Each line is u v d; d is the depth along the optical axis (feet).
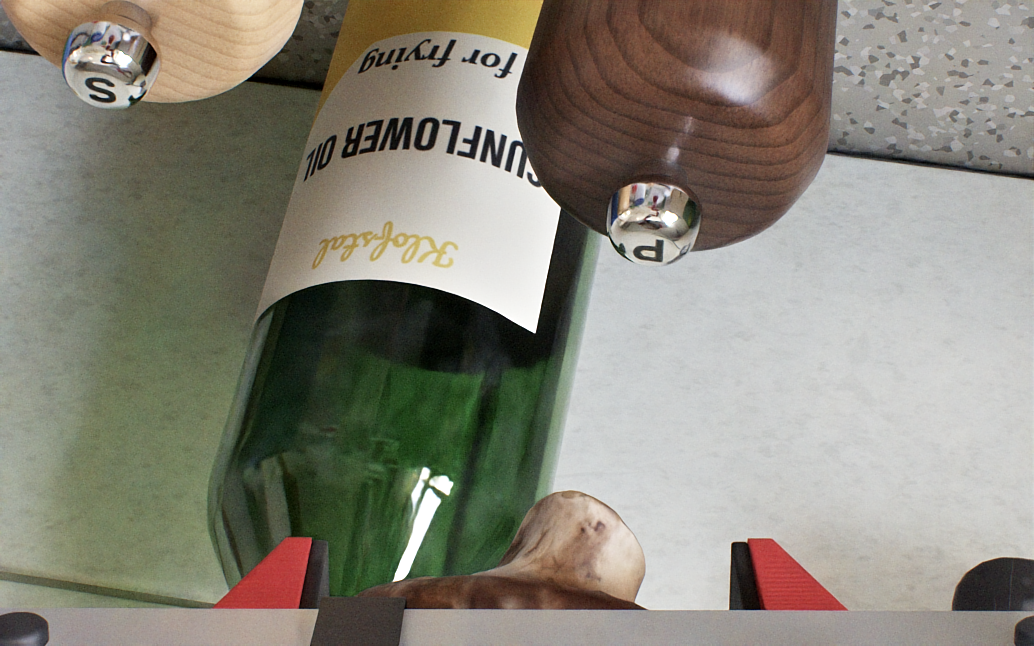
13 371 1.844
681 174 1.185
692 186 1.197
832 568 1.731
